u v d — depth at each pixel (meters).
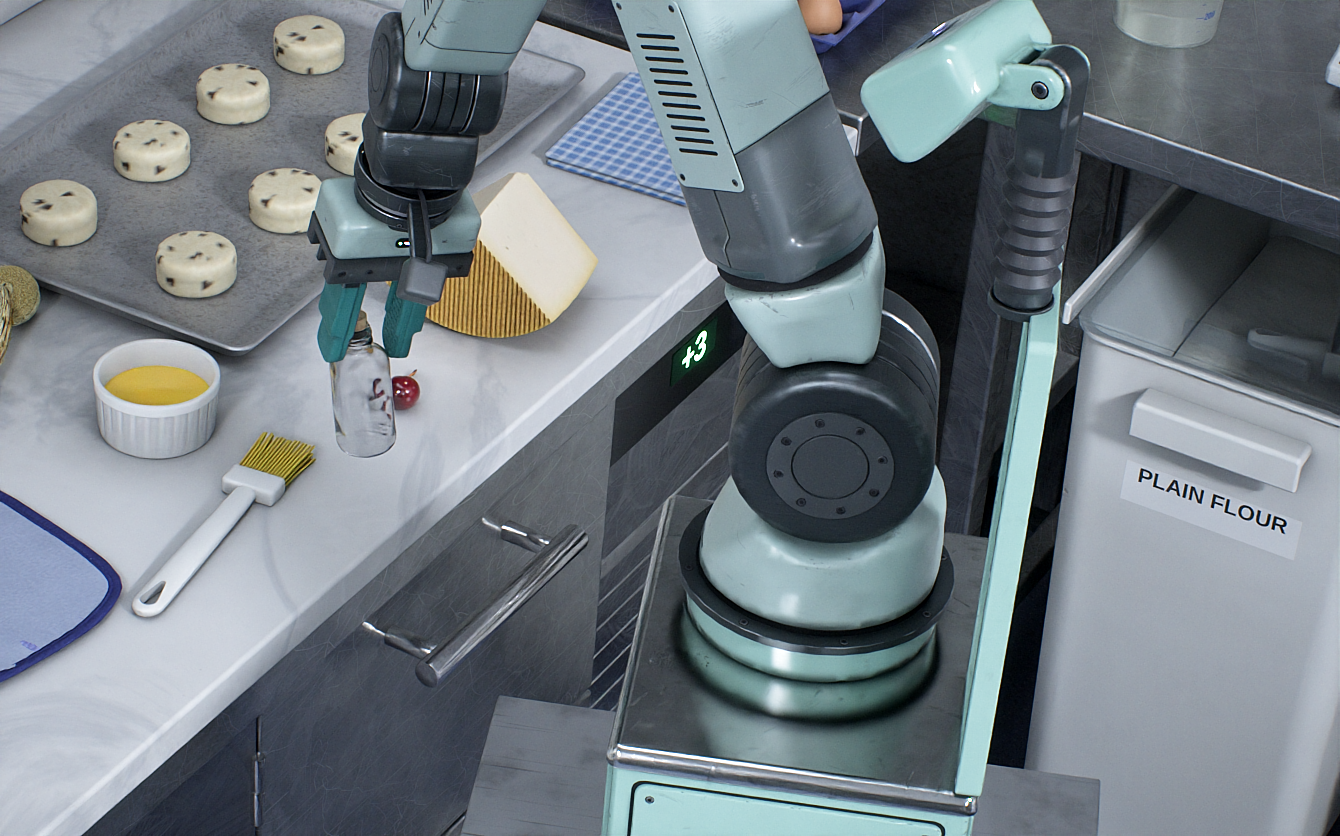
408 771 2.657
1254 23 3.177
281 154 2.833
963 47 1.727
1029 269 1.788
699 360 2.944
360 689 2.533
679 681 2.016
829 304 1.919
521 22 2.023
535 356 2.617
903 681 2.033
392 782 2.637
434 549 2.504
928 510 2.018
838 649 2.003
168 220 2.734
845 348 1.934
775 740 1.978
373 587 2.437
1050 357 1.784
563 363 2.612
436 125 2.113
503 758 2.320
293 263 2.696
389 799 2.643
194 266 2.628
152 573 2.357
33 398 2.518
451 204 2.170
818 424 1.945
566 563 2.637
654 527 2.991
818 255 1.906
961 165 3.951
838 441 1.950
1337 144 2.998
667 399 2.913
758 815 1.974
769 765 1.960
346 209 2.171
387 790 2.634
